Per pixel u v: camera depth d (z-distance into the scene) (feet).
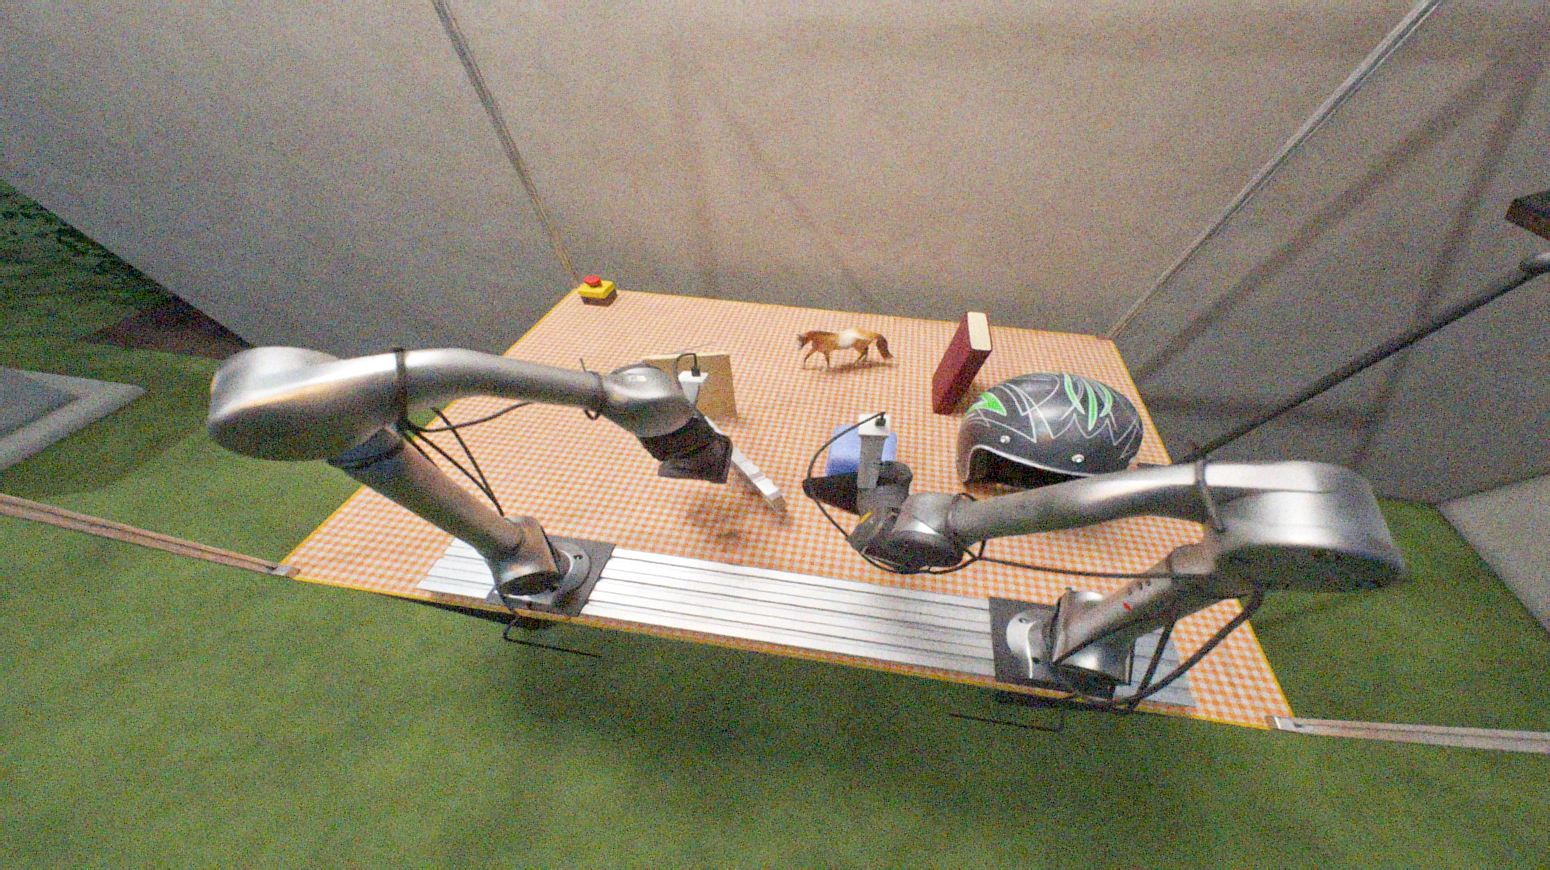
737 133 3.206
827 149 3.205
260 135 3.821
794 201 3.583
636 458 2.784
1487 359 3.838
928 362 3.520
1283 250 3.317
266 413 0.807
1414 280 3.357
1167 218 3.249
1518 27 2.211
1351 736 1.658
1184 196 3.105
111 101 3.763
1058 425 2.032
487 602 2.015
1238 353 4.195
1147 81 2.607
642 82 3.020
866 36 2.630
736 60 2.831
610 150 3.458
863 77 2.804
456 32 2.510
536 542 1.800
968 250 3.716
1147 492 0.873
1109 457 2.018
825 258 4.002
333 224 4.574
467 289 5.116
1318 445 5.147
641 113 3.191
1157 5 2.338
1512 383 4.009
